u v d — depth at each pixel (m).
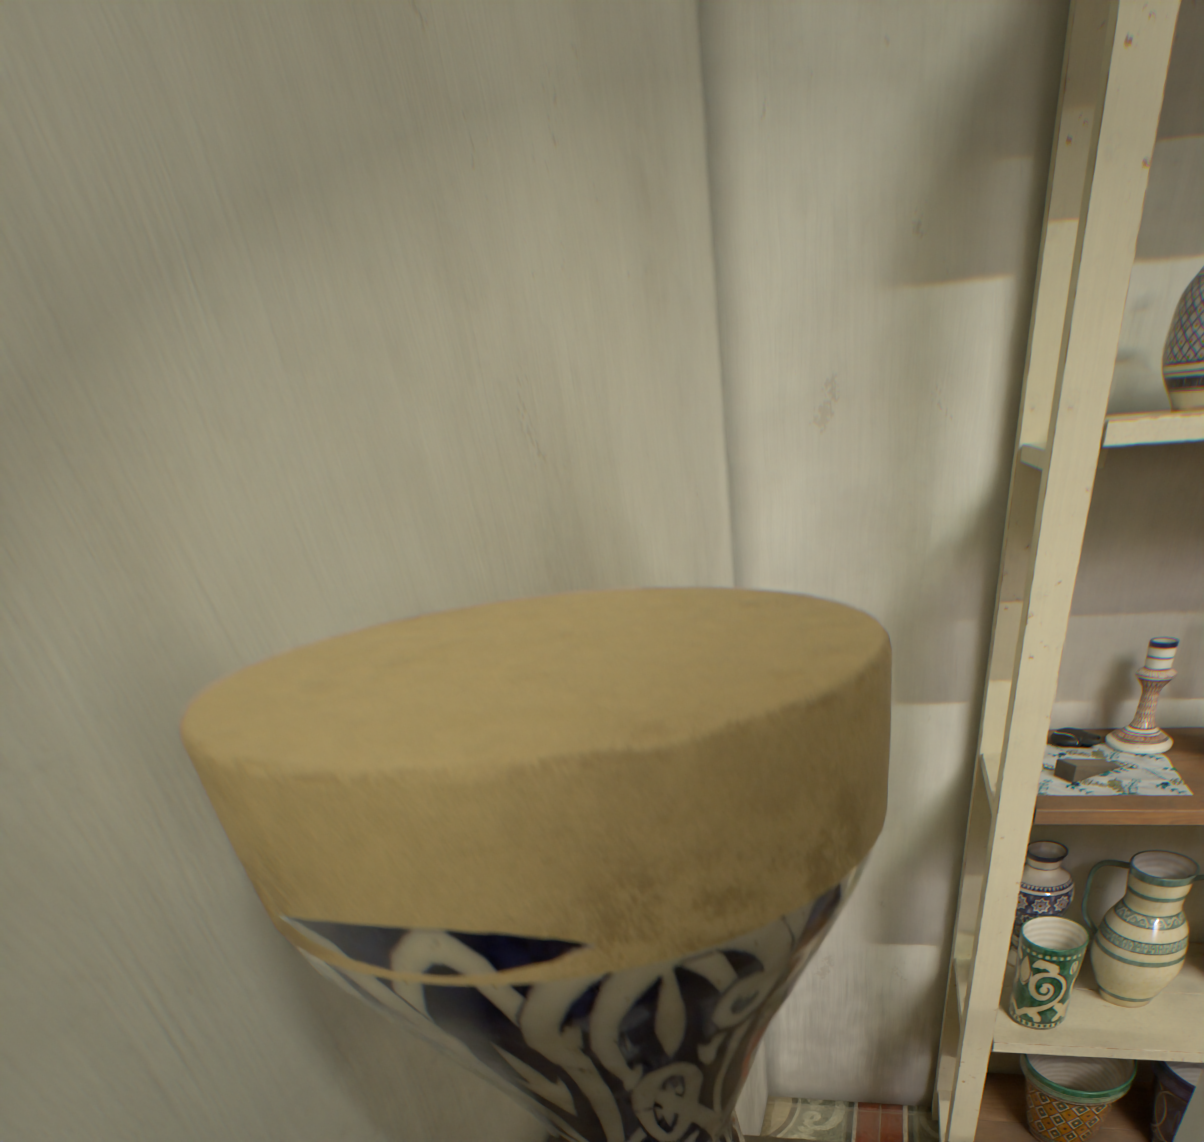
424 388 0.395
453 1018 0.196
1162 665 1.077
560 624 0.262
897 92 0.856
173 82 0.255
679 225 0.808
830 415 1.042
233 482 0.285
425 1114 0.429
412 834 0.160
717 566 1.057
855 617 0.241
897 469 1.067
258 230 0.291
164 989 0.268
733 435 1.073
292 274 0.308
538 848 0.162
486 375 0.453
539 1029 0.198
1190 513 1.047
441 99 0.397
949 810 1.360
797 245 0.945
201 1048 0.284
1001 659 1.154
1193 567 1.084
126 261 0.243
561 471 0.559
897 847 1.419
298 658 0.244
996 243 0.917
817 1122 1.802
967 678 1.220
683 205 0.818
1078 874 1.397
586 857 0.165
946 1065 1.672
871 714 0.202
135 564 0.250
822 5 0.827
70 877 0.235
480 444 0.450
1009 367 0.983
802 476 1.089
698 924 0.185
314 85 0.314
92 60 0.230
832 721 0.184
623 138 0.643
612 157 0.622
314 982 0.339
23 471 0.217
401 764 0.155
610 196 0.622
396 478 0.377
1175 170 0.860
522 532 0.506
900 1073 1.768
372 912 0.175
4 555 0.213
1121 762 1.106
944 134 0.870
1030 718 0.932
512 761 0.153
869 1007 1.662
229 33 0.275
